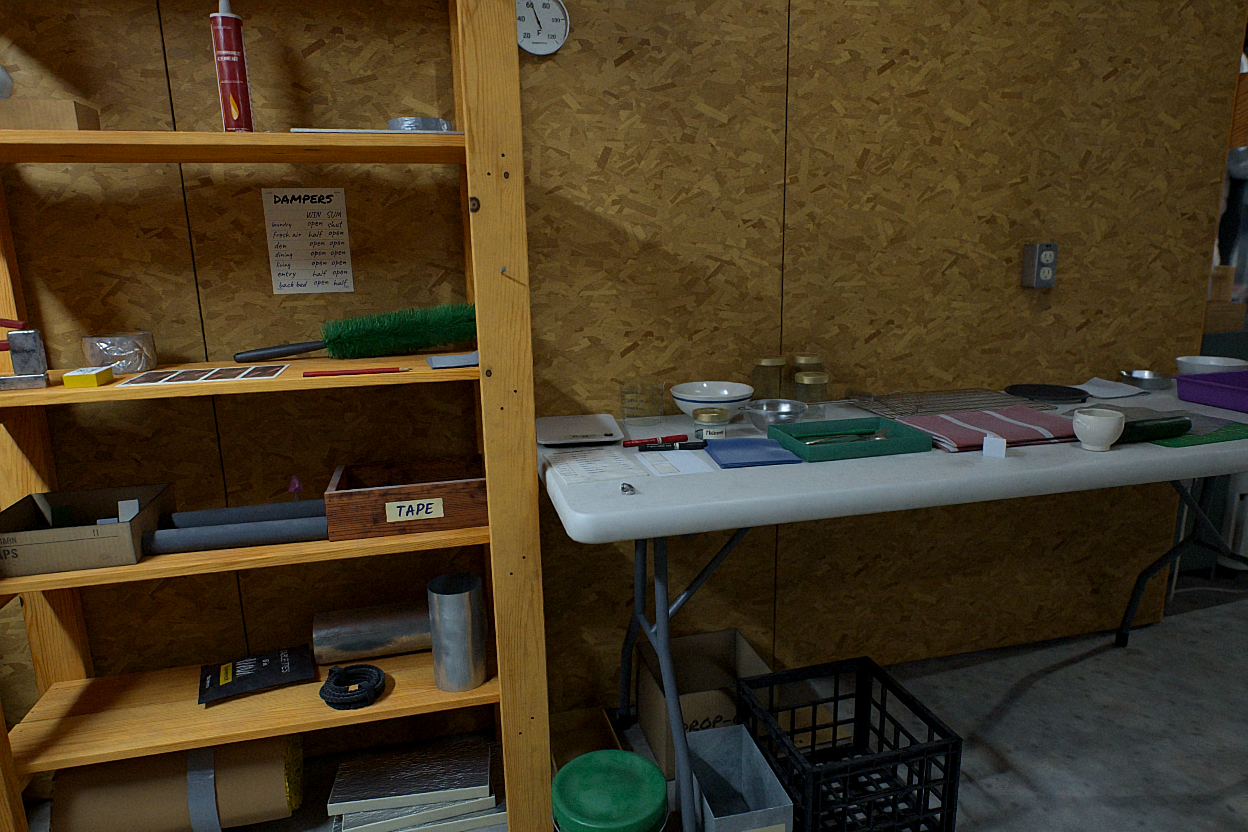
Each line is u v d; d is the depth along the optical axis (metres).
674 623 1.915
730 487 1.256
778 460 1.382
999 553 2.105
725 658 1.926
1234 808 1.565
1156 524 2.215
